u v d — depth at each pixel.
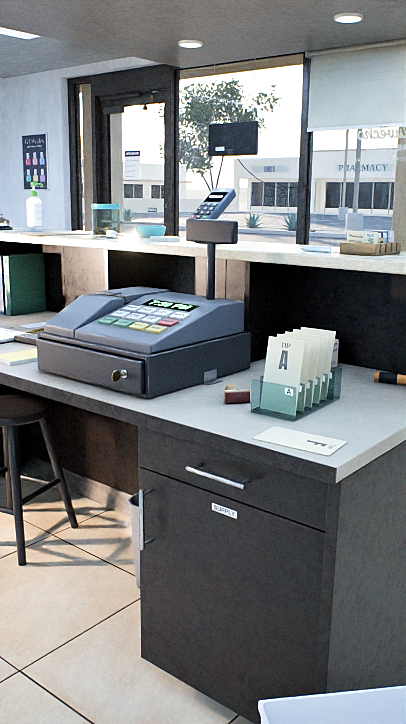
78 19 4.049
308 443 1.306
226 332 1.776
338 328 1.949
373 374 1.838
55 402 2.860
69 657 1.846
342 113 4.835
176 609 1.621
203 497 1.499
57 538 2.494
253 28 4.220
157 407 1.525
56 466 2.488
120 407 1.529
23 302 2.682
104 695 1.705
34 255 2.686
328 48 4.746
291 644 1.411
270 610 1.432
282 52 4.906
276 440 1.320
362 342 1.908
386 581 1.478
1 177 7.227
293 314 2.037
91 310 1.791
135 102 6.175
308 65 4.957
